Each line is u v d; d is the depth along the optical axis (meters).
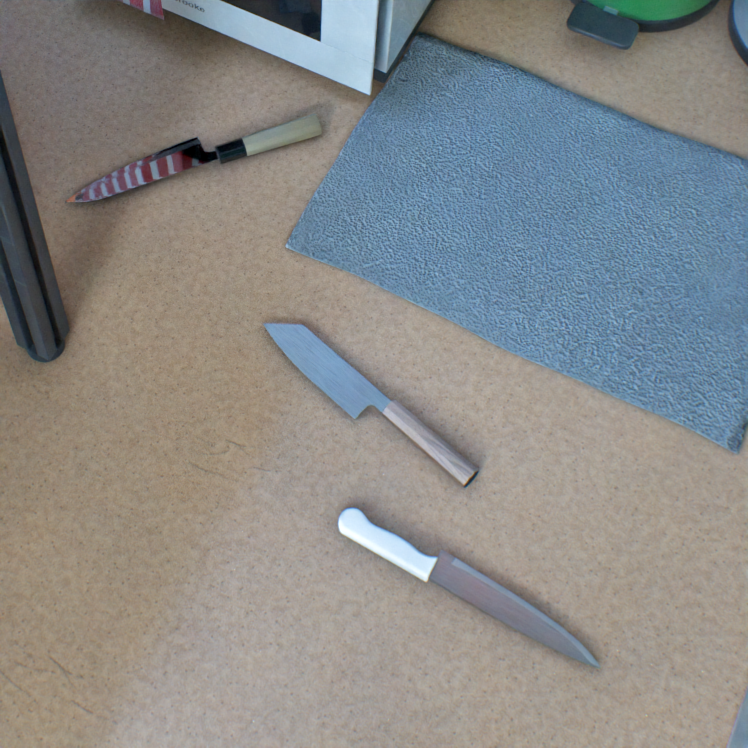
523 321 1.854
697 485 1.736
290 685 1.620
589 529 1.709
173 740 1.591
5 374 1.835
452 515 1.722
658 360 1.820
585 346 1.833
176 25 2.140
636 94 2.052
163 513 1.731
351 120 2.038
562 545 1.700
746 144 2.001
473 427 1.782
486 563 1.690
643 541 1.700
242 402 1.807
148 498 1.741
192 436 1.783
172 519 1.727
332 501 1.734
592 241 1.916
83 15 2.154
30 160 2.014
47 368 1.838
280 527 1.718
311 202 1.959
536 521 1.716
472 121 2.026
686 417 1.778
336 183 1.975
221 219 1.954
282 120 2.041
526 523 1.715
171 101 2.064
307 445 1.774
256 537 1.712
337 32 1.883
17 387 1.825
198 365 1.836
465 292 1.878
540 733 1.587
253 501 1.736
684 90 2.054
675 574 1.679
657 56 2.088
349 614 1.661
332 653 1.638
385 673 1.625
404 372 1.824
